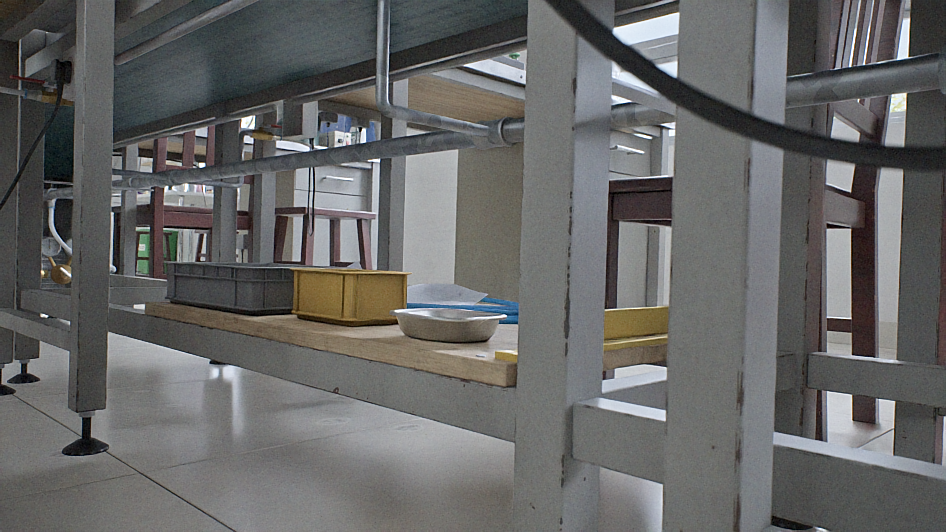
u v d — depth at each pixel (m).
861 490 0.358
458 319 0.627
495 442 1.132
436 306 0.920
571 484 0.488
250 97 1.719
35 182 1.514
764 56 0.331
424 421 1.260
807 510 0.376
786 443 0.391
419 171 4.525
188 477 0.918
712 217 0.336
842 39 1.076
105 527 0.750
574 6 0.192
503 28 1.134
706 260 0.338
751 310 0.329
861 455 0.371
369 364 0.647
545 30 0.496
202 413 1.274
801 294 0.797
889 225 2.640
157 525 0.759
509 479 0.946
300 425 1.206
